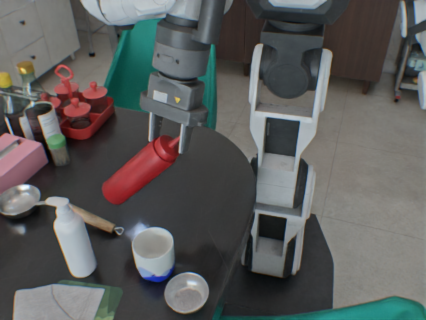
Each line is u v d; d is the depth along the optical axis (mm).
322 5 791
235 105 2688
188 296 766
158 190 987
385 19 2403
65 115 1226
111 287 782
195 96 669
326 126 2494
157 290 777
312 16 818
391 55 2946
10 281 795
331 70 2694
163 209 939
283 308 1381
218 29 607
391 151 2301
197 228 894
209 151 1102
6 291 778
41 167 1055
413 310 634
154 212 932
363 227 1875
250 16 2656
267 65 944
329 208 1968
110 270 813
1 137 1058
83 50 3360
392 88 2838
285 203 1142
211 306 750
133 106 1729
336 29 2528
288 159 1102
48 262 829
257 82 966
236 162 1066
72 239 731
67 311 740
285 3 795
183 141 706
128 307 750
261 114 992
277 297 1413
